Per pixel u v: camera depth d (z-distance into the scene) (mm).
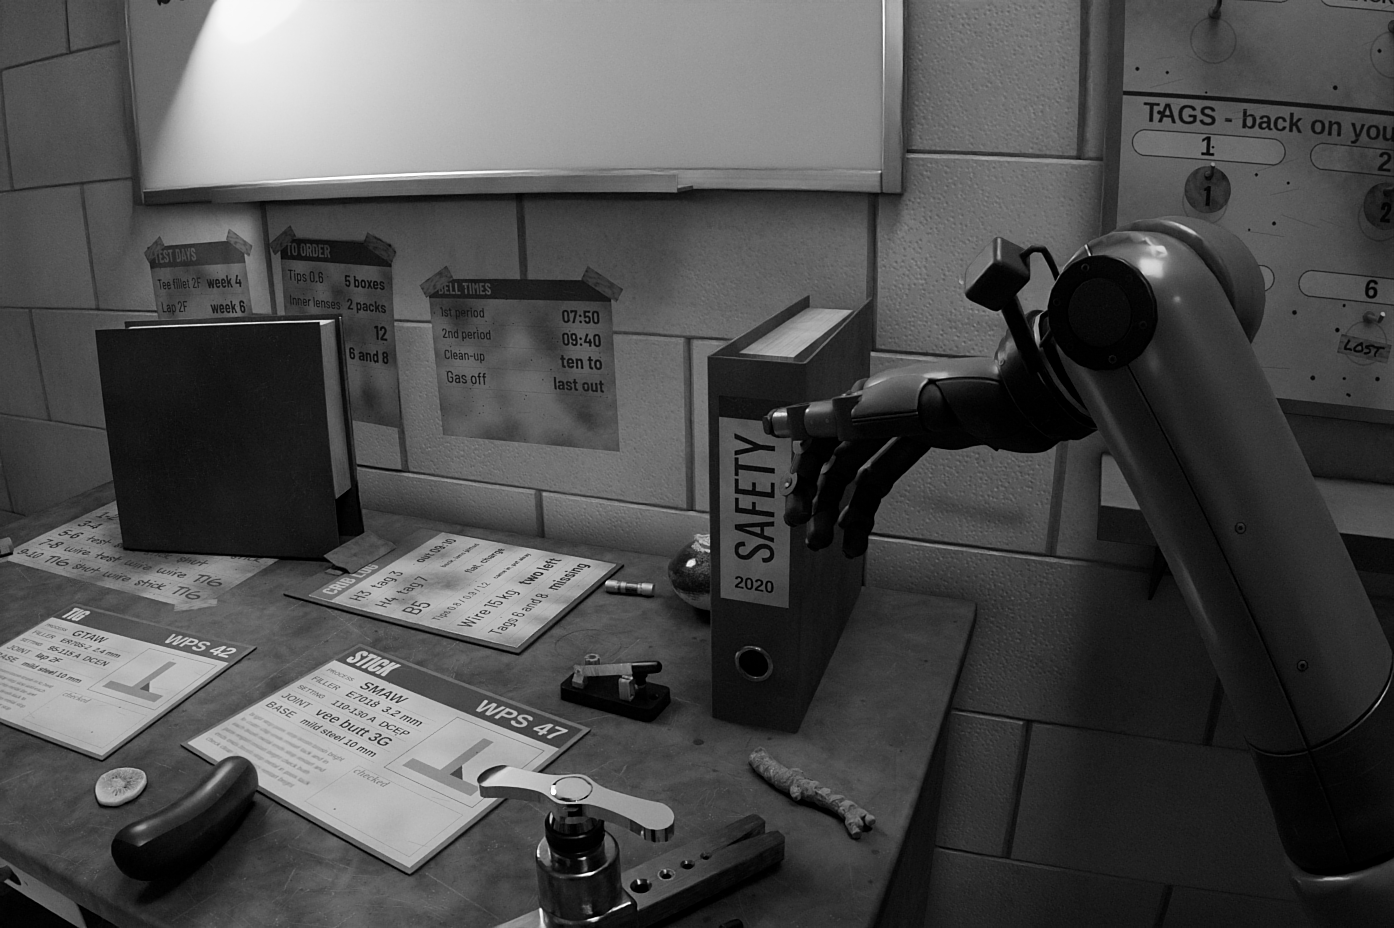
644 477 1206
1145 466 367
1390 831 316
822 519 582
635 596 1110
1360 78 762
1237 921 1082
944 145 960
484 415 1263
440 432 1303
